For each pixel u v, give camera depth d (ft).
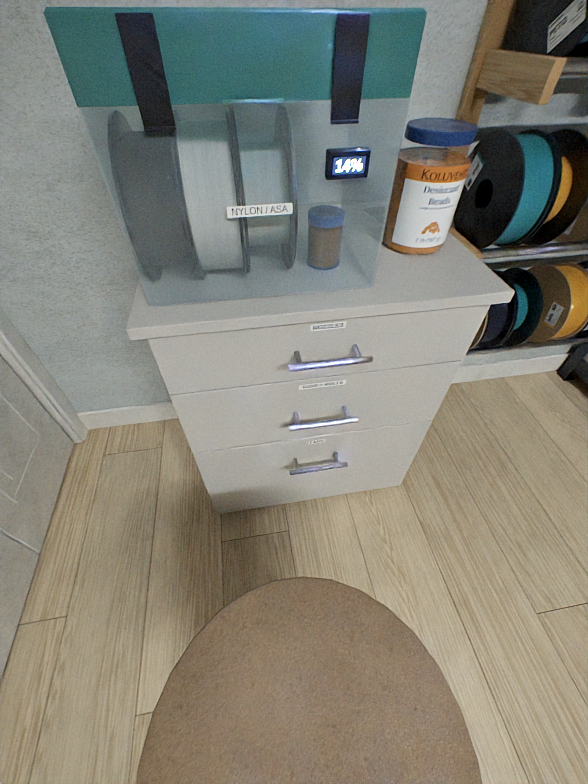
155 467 3.466
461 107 2.151
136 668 2.405
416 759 1.080
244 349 1.724
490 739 2.171
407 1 1.802
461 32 1.925
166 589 2.734
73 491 3.292
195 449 2.285
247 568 2.838
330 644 1.276
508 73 1.820
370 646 1.271
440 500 3.234
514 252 2.317
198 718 1.141
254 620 1.324
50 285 2.584
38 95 1.833
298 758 1.084
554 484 3.344
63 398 3.349
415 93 2.093
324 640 1.284
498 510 3.169
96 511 3.161
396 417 2.398
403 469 3.019
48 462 3.129
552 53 1.645
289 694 1.185
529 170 1.912
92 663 2.423
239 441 2.300
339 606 1.355
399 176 1.725
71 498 3.245
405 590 2.730
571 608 2.649
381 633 1.297
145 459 3.528
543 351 4.135
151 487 3.321
